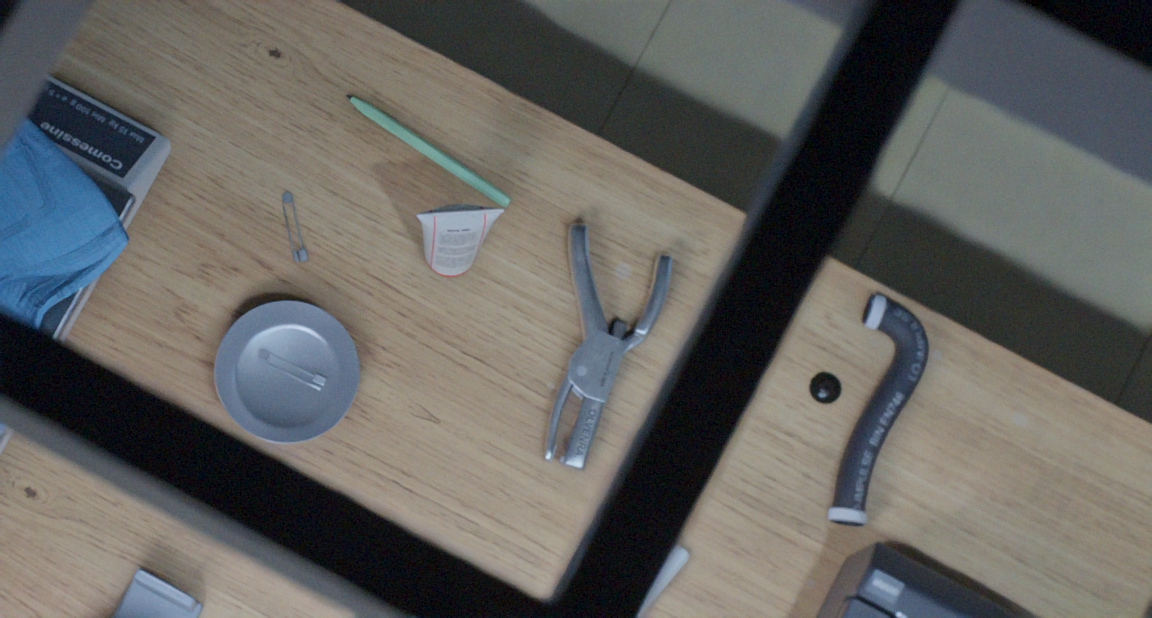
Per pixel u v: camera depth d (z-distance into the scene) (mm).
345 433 2257
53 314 2161
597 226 2282
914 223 3220
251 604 2236
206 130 2295
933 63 406
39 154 2136
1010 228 3218
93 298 2274
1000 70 396
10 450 2256
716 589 2237
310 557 361
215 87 2301
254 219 2284
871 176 369
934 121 3238
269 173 2290
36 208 2116
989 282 3209
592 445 2255
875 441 2230
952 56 400
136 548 2243
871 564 2094
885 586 2084
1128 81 377
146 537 2245
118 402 364
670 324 2270
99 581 2239
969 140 3234
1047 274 3210
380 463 2253
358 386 2263
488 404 2260
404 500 2248
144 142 2245
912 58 372
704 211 2284
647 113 3240
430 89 2300
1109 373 3192
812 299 2272
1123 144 398
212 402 2261
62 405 364
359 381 2263
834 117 371
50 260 2123
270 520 362
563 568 389
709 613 2234
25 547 2244
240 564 2241
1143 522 2244
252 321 2253
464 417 2259
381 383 2263
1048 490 2248
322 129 2295
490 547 2242
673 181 2288
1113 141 399
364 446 2255
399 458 2254
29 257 2114
